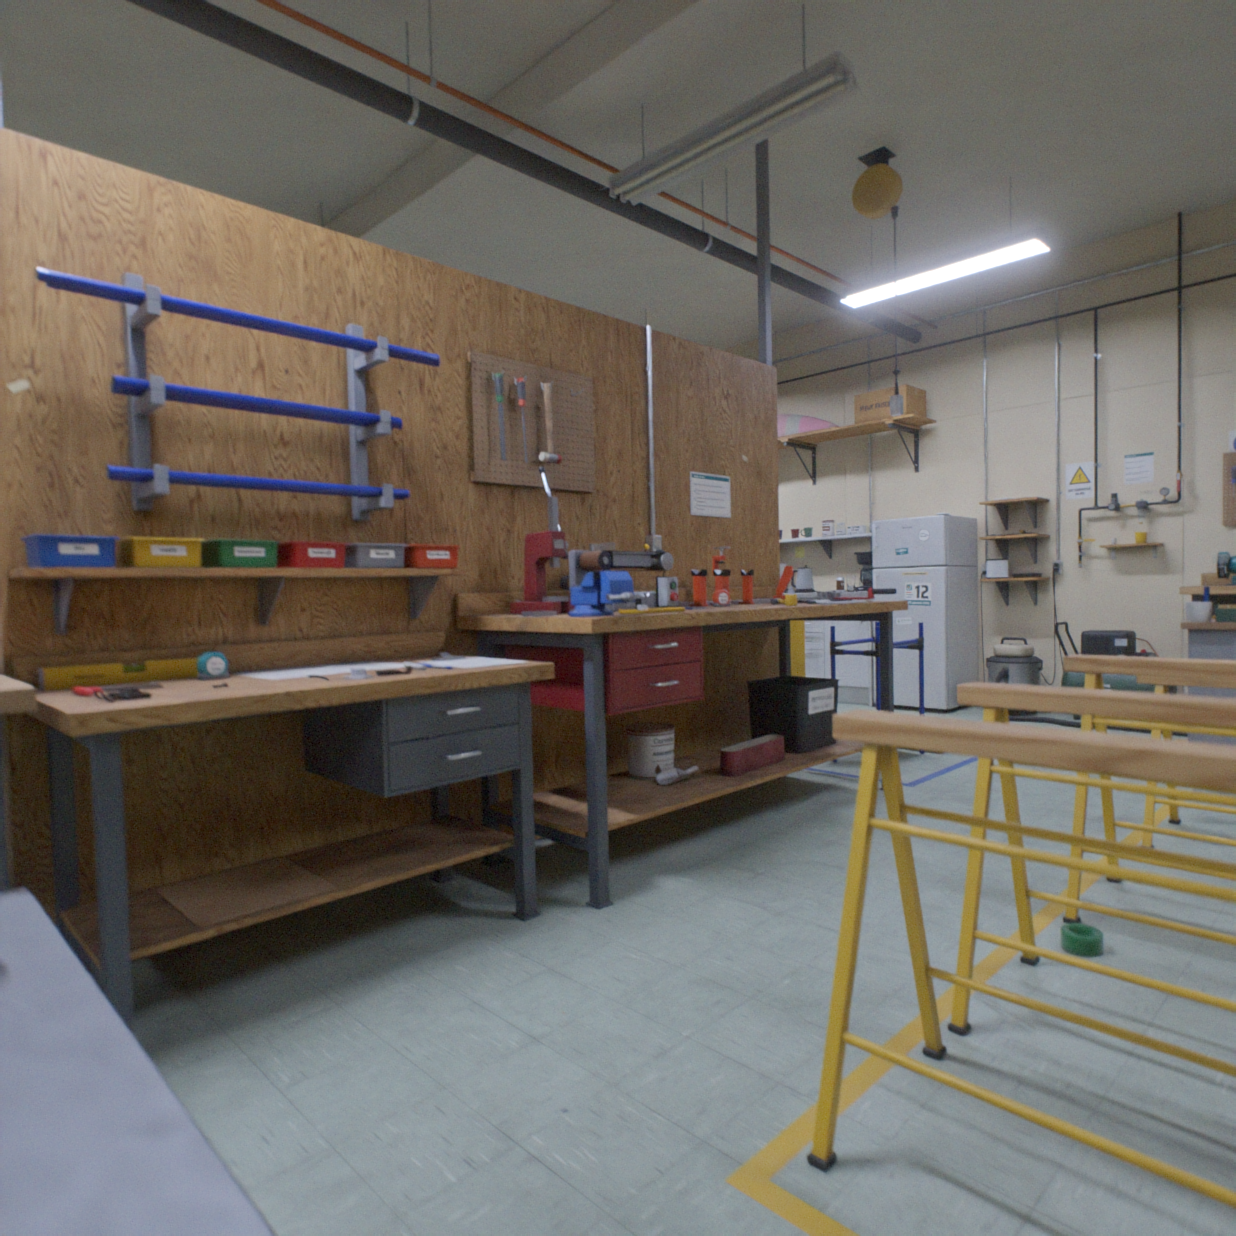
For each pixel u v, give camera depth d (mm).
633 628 2446
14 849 1960
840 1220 1213
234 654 2288
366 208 4689
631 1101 1507
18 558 1960
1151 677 2949
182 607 2217
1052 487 5836
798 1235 1187
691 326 7188
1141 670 2250
